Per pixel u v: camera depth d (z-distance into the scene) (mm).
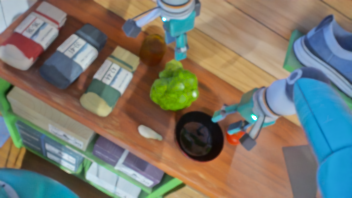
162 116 875
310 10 702
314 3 685
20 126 1160
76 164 1279
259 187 881
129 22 513
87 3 966
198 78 985
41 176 568
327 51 641
